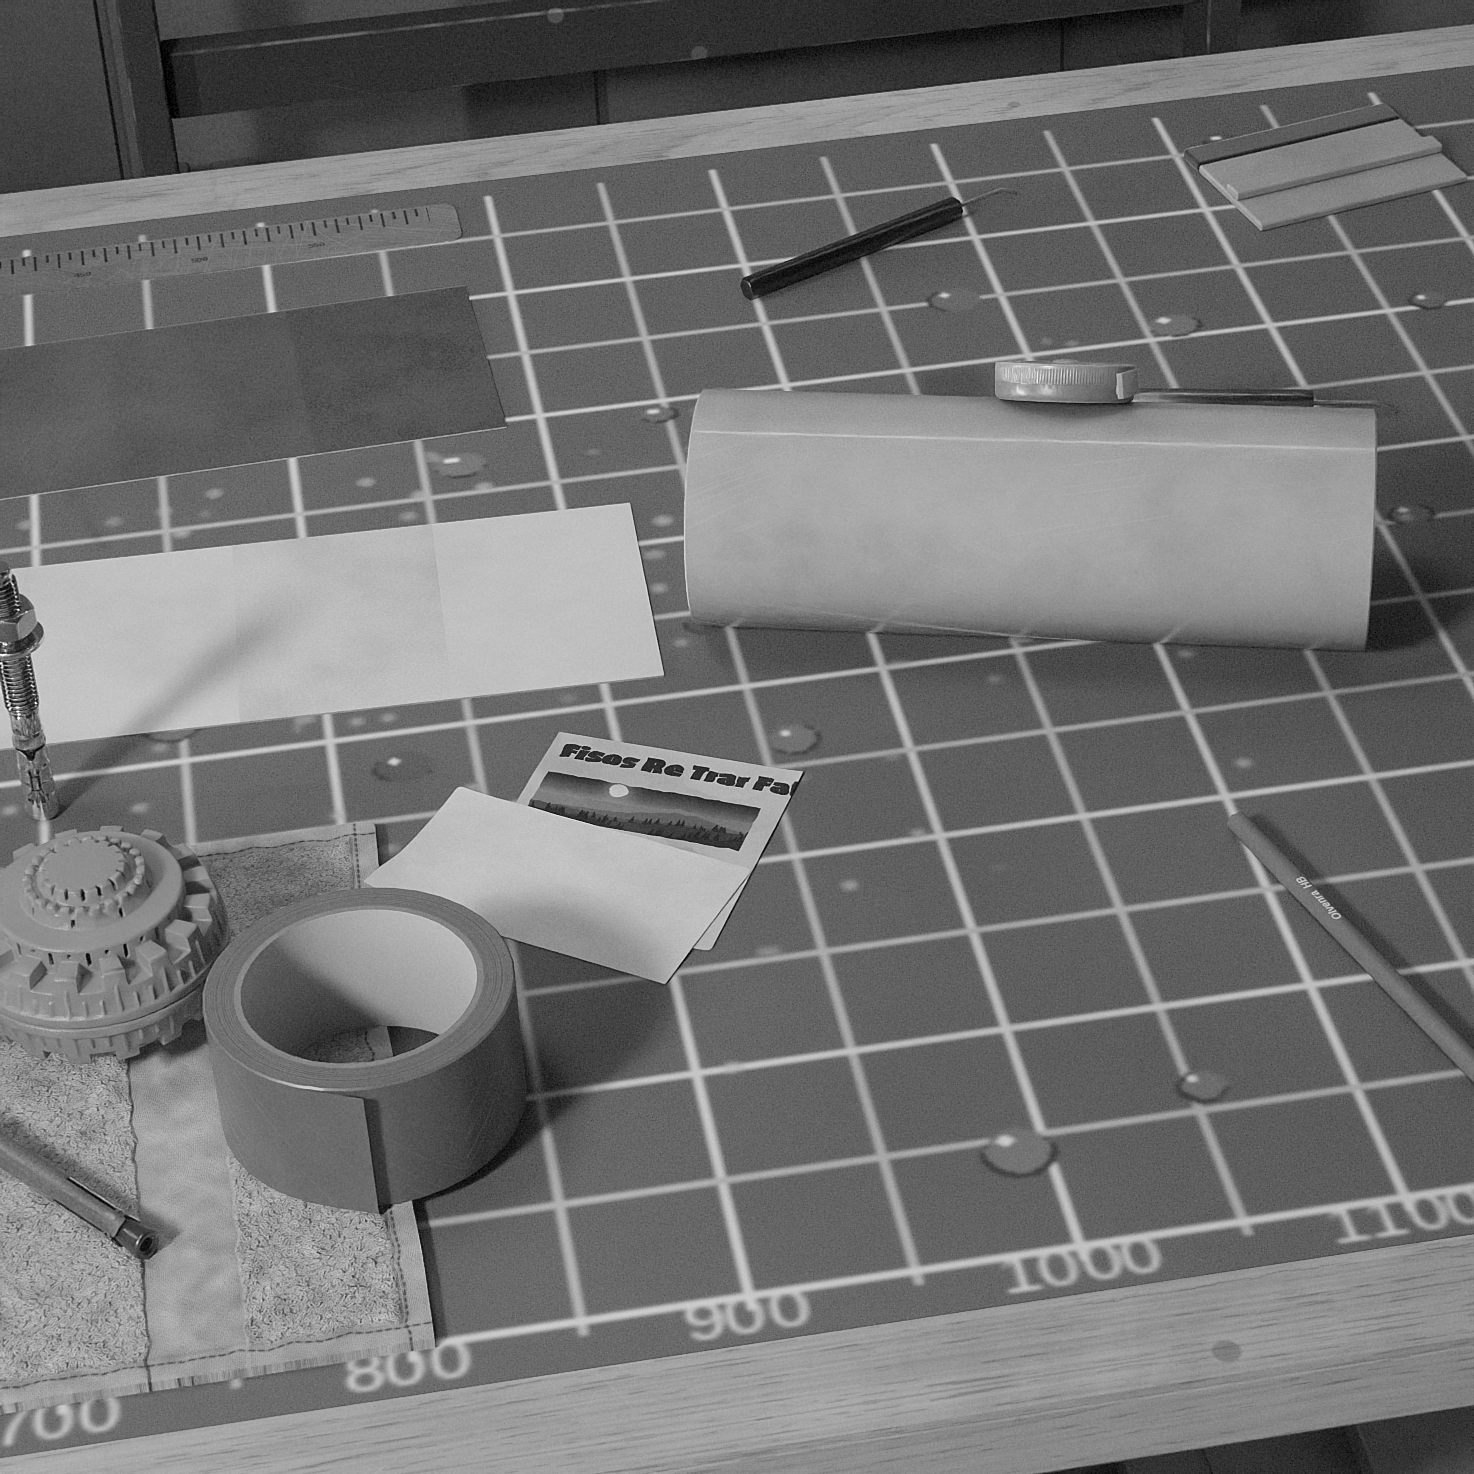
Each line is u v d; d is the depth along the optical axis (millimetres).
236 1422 1076
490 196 1653
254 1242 1128
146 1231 1119
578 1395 1079
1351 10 3641
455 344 1550
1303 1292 1100
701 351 1540
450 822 1294
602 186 1656
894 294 1570
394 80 3148
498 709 1347
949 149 1670
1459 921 1231
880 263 1591
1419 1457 1442
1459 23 3670
